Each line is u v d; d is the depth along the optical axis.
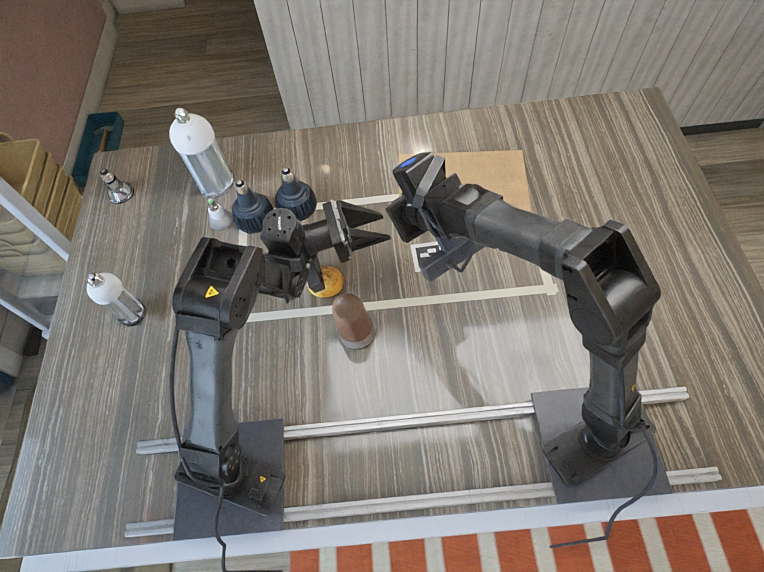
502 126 1.290
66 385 1.042
